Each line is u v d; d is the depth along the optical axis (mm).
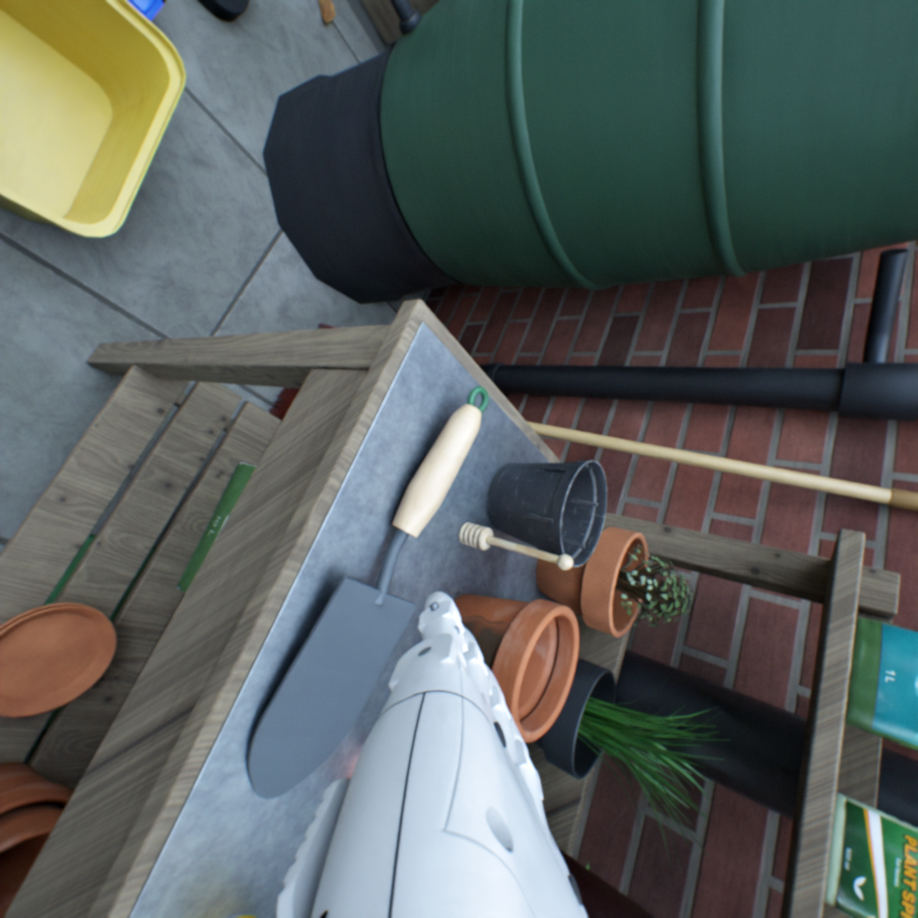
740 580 574
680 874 601
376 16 1227
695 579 750
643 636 750
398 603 344
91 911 241
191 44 928
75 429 855
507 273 942
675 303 1019
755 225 637
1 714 603
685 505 811
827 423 758
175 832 253
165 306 946
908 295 786
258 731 277
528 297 1274
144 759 299
